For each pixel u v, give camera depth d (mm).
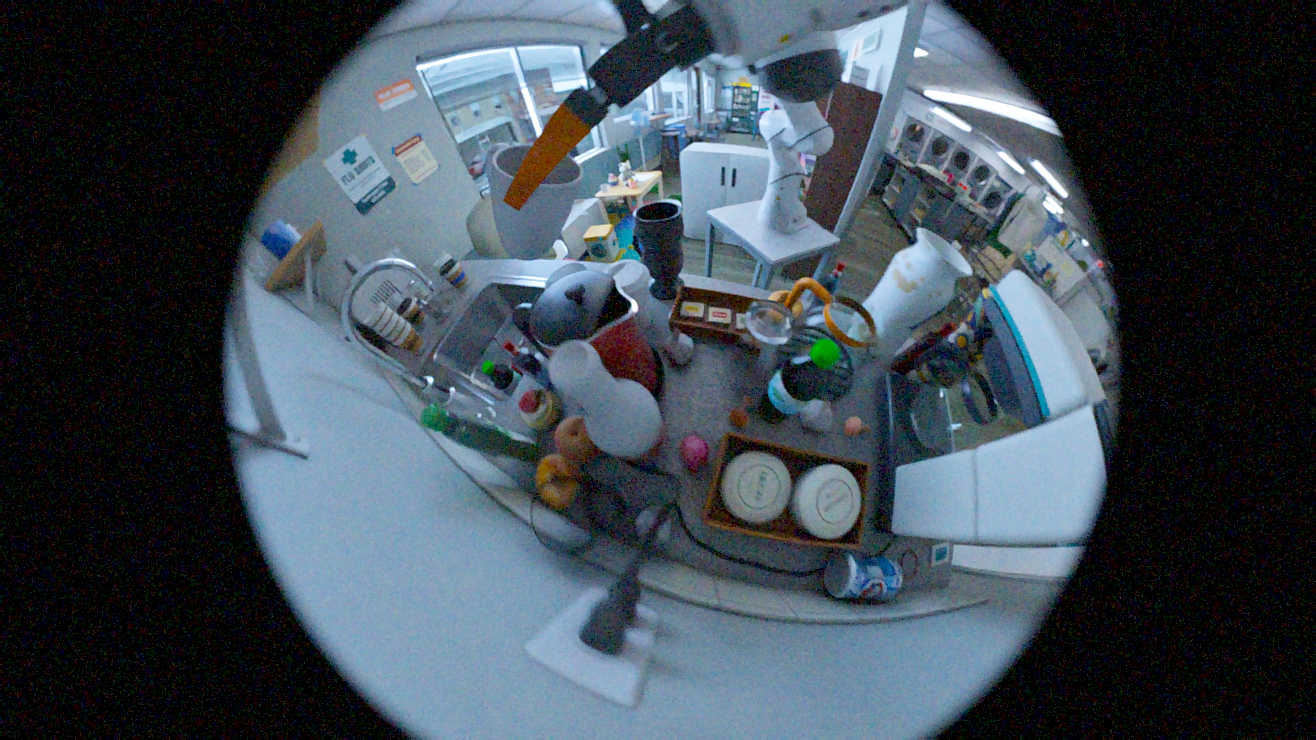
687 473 350
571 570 178
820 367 218
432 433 297
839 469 275
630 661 80
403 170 575
